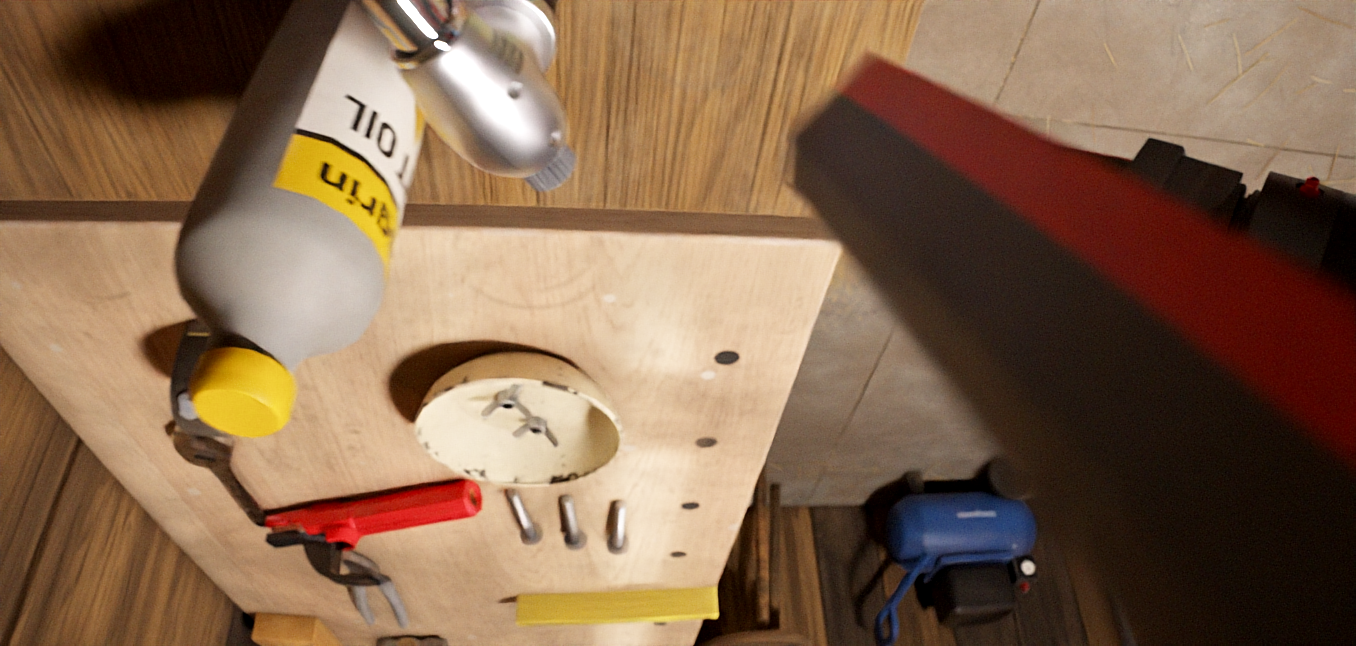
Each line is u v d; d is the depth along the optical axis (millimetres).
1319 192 394
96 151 417
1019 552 2504
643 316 555
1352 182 1704
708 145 444
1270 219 392
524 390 612
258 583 936
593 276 522
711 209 481
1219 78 1475
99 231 466
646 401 636
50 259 482
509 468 654
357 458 693
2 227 457
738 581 2648
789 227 512
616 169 454
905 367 2204
